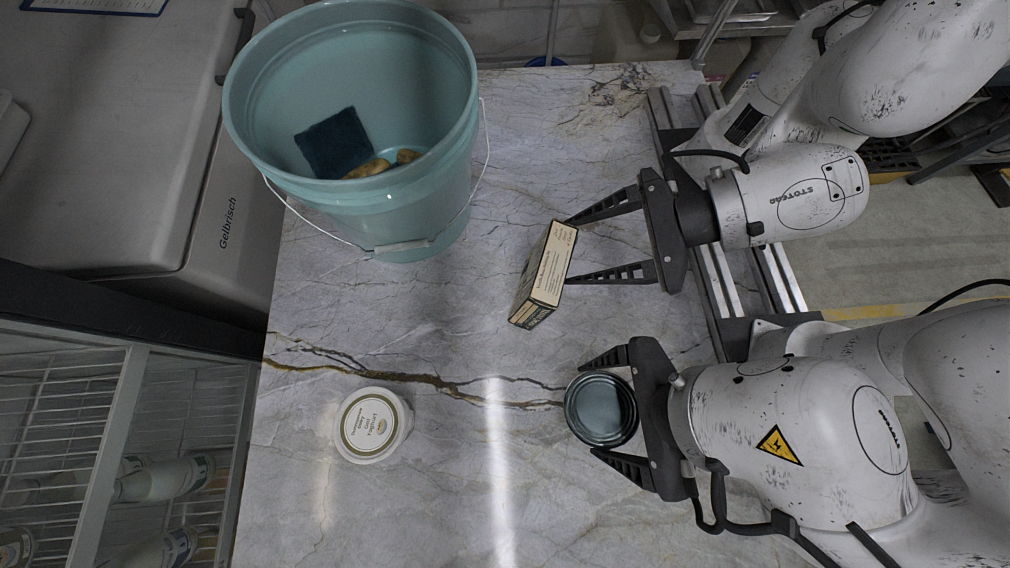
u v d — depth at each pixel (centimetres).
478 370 57.8
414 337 59.6
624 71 81.7
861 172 26.5
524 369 57.9
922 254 153.8
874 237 156.5
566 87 79.8
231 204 77.8
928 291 147.8
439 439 54.2
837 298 146.3
